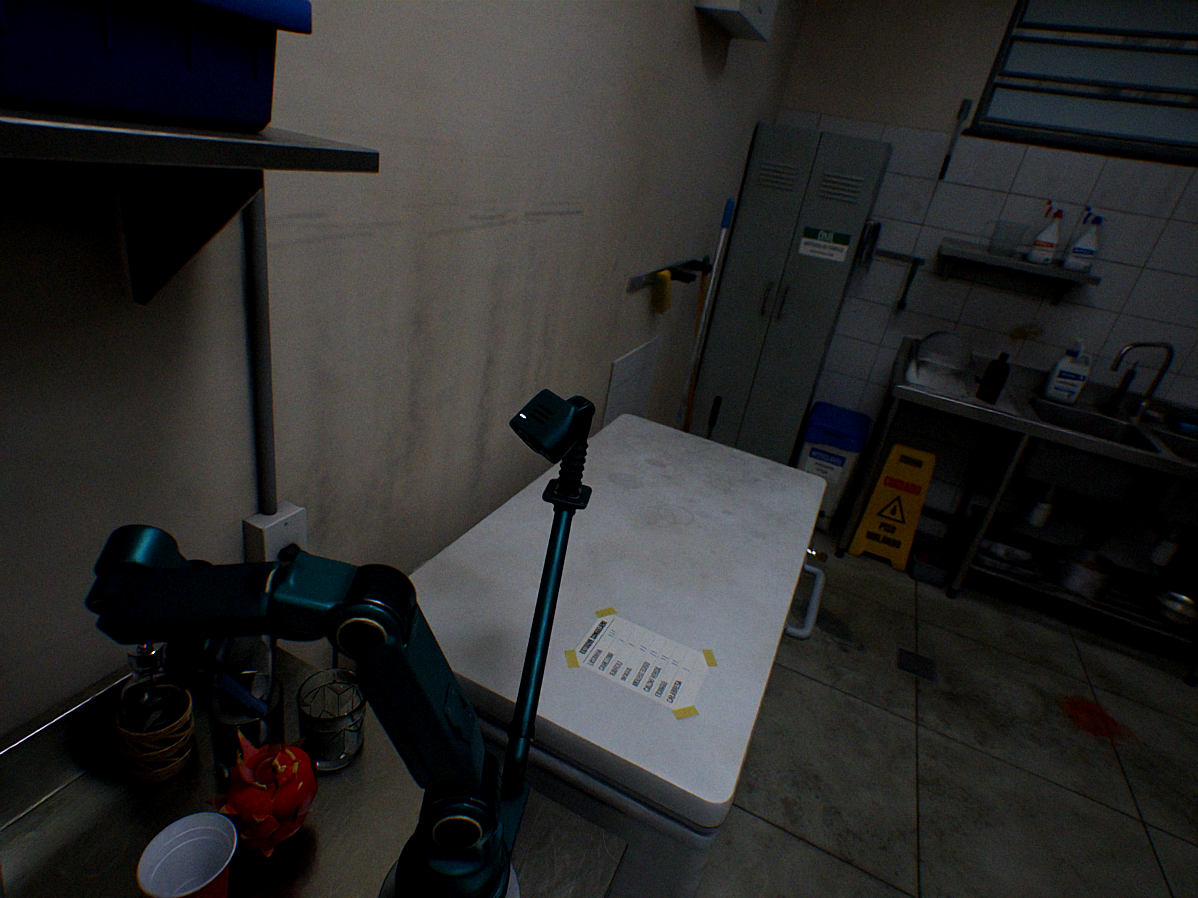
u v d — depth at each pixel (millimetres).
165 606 486
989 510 2838
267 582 493
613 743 942
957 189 3018
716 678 1094
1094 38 3789
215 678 604
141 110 479
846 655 2539
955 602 3000
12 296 603
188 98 503
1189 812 2132
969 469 3371
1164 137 2723
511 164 1267
